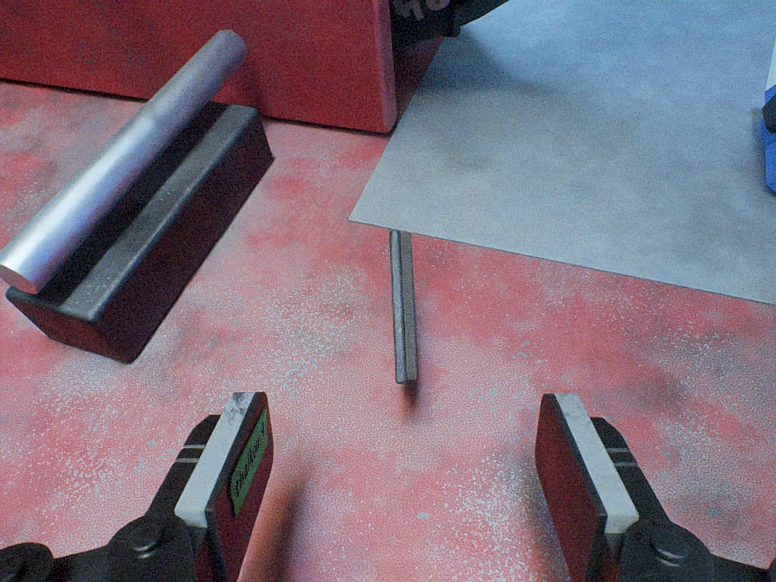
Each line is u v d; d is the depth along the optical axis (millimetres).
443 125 264
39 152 280
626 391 173
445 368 184
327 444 171
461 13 231
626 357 181
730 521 148
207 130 228
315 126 273
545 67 287
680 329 185
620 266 203
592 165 238
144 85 286
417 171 245
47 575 76
